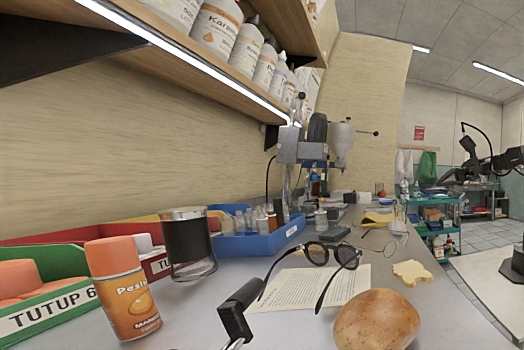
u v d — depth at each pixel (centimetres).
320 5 41.6
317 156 40.4
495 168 60.9
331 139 68.2
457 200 178.5
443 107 364.1
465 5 149.6
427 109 341.3
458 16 166.3
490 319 108.3
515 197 425.2
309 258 18.7
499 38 215.4
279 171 46.3
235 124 18.7
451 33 196.8
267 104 21.6
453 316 18.1
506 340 15.1
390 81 117.6
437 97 352.7
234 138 19.1
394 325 10.4
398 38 185.5
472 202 423.7
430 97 342.6
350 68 93.4
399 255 32.1
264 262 13.2
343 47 85.0
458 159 396.4
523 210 404.4
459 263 58.0
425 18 160.0
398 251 33.9
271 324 6.3
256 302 7.1
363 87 103.7
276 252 17.1
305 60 41.0
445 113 368.5
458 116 389.3
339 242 31.0
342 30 132.8
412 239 42.2
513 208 430.3
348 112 98.9
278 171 45.5
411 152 327.1
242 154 22.9
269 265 13.3
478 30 196.3
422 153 342.3
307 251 18.7
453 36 203.7
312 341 7.5
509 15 170.6
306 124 47.9
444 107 365.6
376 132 98.7
